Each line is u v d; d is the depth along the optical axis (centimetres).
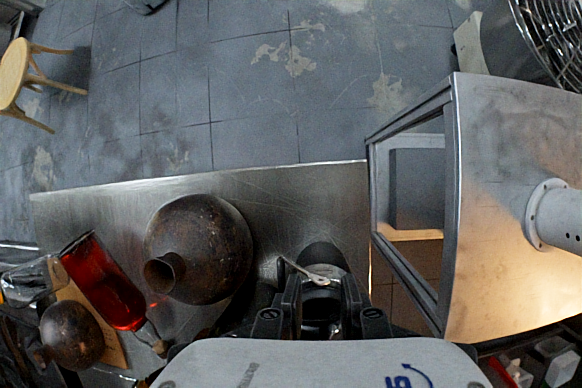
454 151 36.3
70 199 43.3
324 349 7.8
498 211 34.5
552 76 45.4
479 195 34.6
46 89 130.9
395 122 68.7
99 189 42.2
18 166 140.2
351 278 14.7
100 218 42.8
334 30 111.8
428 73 109.6
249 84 118.5
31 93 132.9
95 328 43.3
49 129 127.5
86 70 126.2
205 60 119.1
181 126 123.8
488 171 34.1
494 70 68.1
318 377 6.3
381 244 89.0
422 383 5.6
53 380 48.6
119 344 45.7
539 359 92.5
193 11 116.8
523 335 117.3
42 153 135.8
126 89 124.8
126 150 128.3
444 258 40.4
